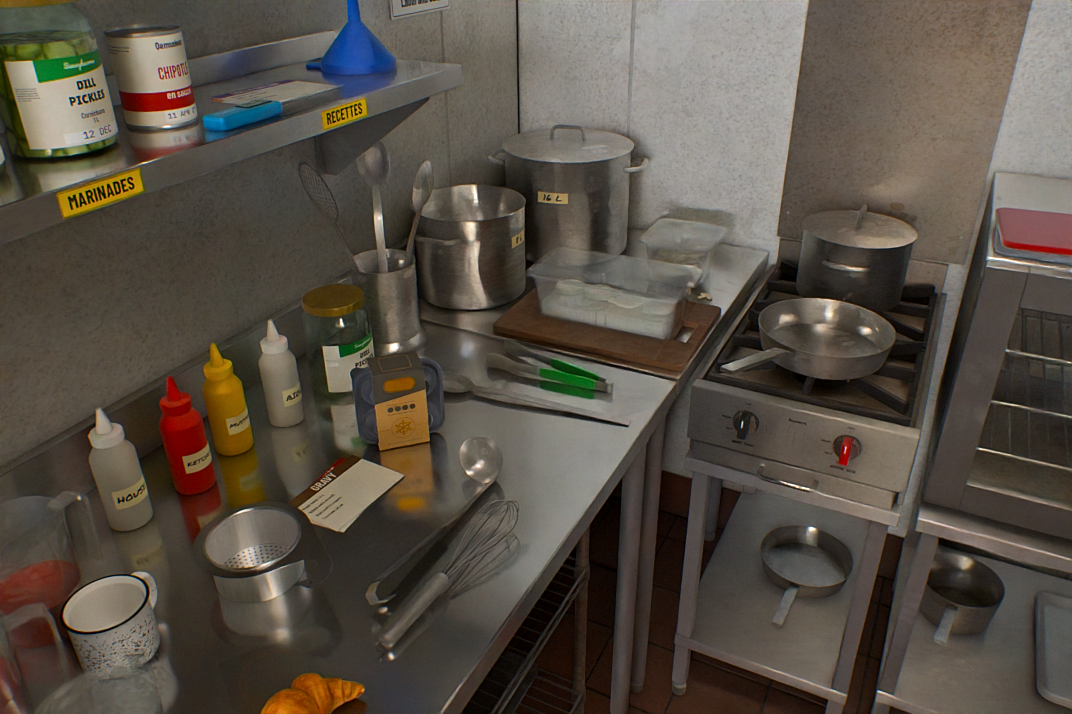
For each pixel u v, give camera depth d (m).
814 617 1.950
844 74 1.831
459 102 1.967
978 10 1.671
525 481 1.262
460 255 1.719
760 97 1.938
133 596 0.991
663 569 2.376
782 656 1.850
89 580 1.085
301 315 1.589
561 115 2.182
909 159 1.846
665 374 1.541
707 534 2.461
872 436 1.456
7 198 0.804
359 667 0.960
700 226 2.141
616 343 1.621
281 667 0.960
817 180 1.954
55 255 1.146
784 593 2.017
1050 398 1.772
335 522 1.177
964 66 1.723
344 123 1.192
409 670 0.955
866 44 1.787
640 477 1.578
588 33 2.056
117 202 0.893
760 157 1.997
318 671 0.955
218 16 1.302
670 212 2.162
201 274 1.382
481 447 1.277
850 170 1.911
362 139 1.516
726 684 2.029
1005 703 1.763
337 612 1.034
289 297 1.584
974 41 1.696
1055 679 1.797
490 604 1.044
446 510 1.204
